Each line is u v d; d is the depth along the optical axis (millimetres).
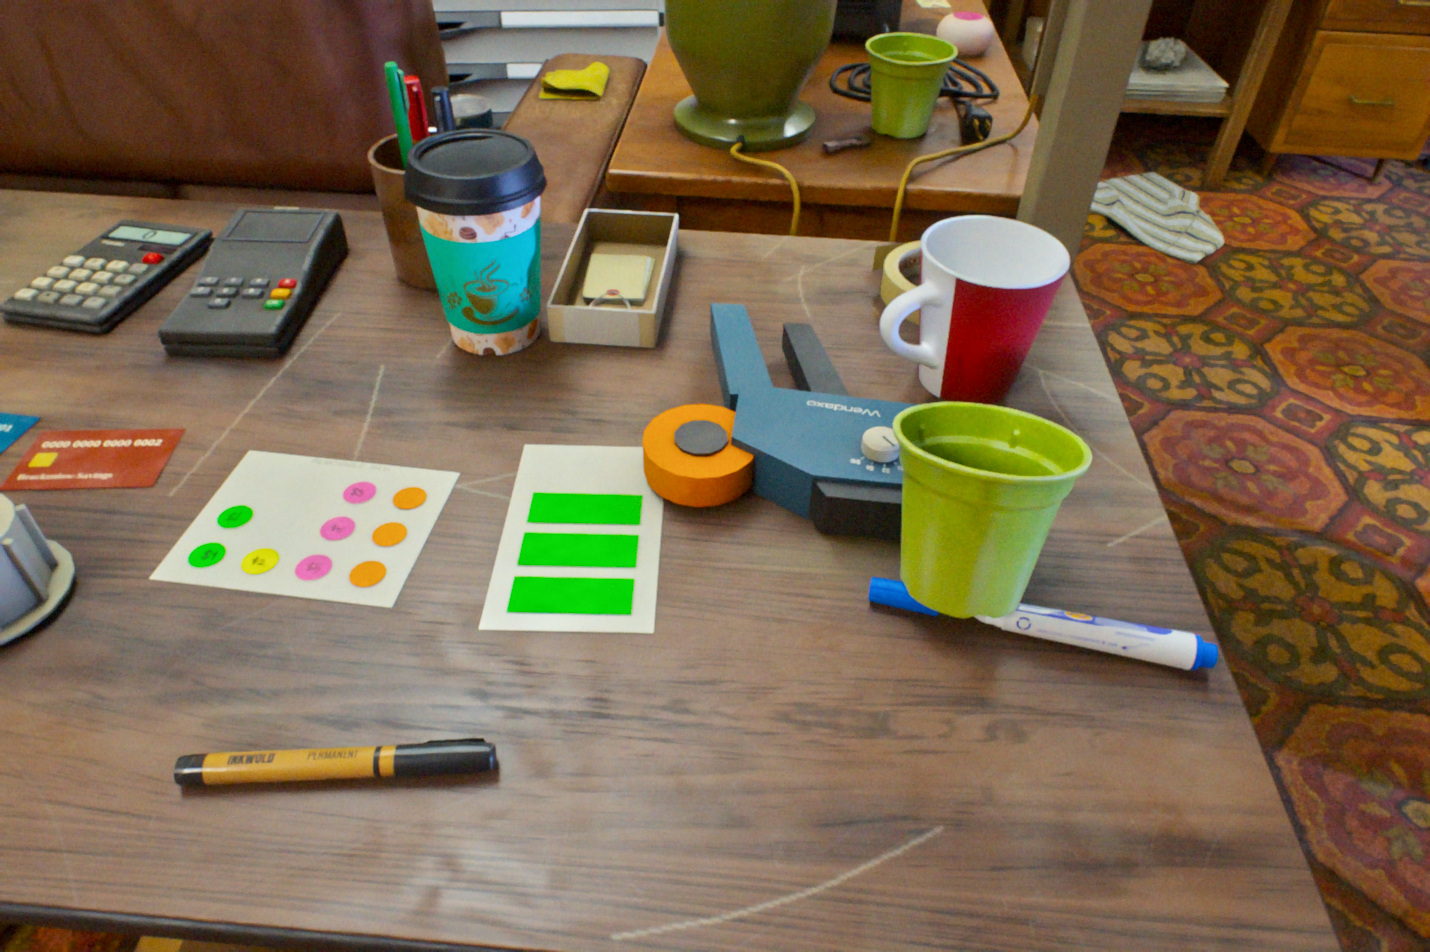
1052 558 533
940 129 1054
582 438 602
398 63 862
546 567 518
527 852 397
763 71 937
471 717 446
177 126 883
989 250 638
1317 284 2269
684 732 443
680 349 680
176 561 514
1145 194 2612
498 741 437
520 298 645
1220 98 2556
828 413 573
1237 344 2063
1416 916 1133
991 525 440
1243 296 2218
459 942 370
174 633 479
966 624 496
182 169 927
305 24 796
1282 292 2236
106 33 814
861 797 420
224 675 460
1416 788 1261
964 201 943
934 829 409
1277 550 1590
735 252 790
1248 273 2301
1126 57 784
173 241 751
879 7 1229
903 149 1010
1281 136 2600
